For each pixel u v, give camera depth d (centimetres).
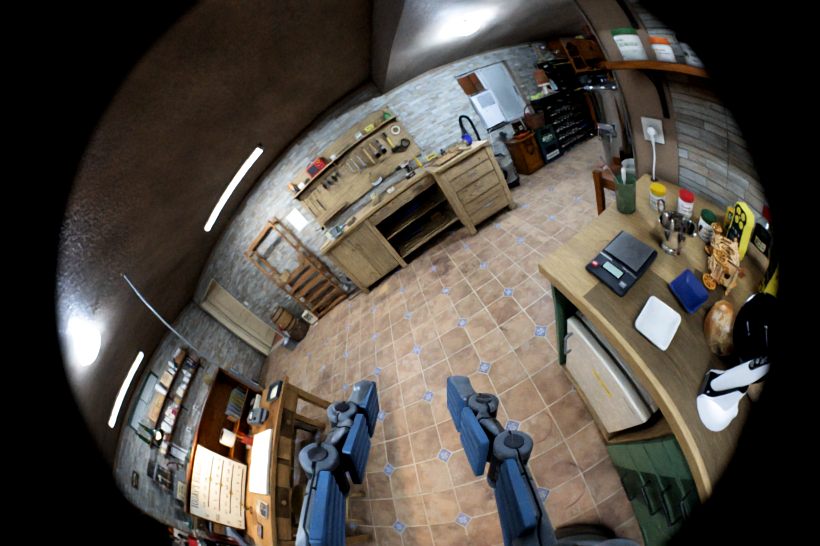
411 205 286.6
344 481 5.1
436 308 192.5
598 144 200.9
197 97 30.9
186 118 35.2
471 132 237.5
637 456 20.6
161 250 89.5
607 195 143.2
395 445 120.1
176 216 89.0
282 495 57.1
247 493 55.4
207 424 73.3
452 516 66.9
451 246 246.7
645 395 26.8
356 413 8.3
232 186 148.7
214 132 66.8
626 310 26.4
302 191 238.9
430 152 247.6
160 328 155.2
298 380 248.3
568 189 185.7
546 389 94.1
